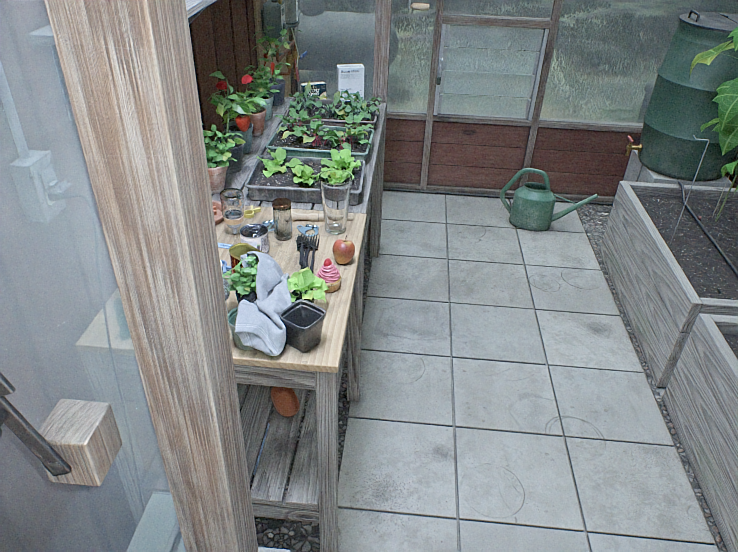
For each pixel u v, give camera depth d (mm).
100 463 551
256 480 1606
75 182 1304
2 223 1077
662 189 2904
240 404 1831
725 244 2543
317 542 1782
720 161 2938
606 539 1813
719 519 1845
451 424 2171
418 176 3673
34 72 1135
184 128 431
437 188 3685
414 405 2242
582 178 3581
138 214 442
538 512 1882
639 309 2578
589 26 11631
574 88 8503
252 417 1787
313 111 2409
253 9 2582
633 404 2276
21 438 506
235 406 629
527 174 3578
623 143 3437
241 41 2444
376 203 2900
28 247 1157
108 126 405
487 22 3122
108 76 385
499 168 3598
